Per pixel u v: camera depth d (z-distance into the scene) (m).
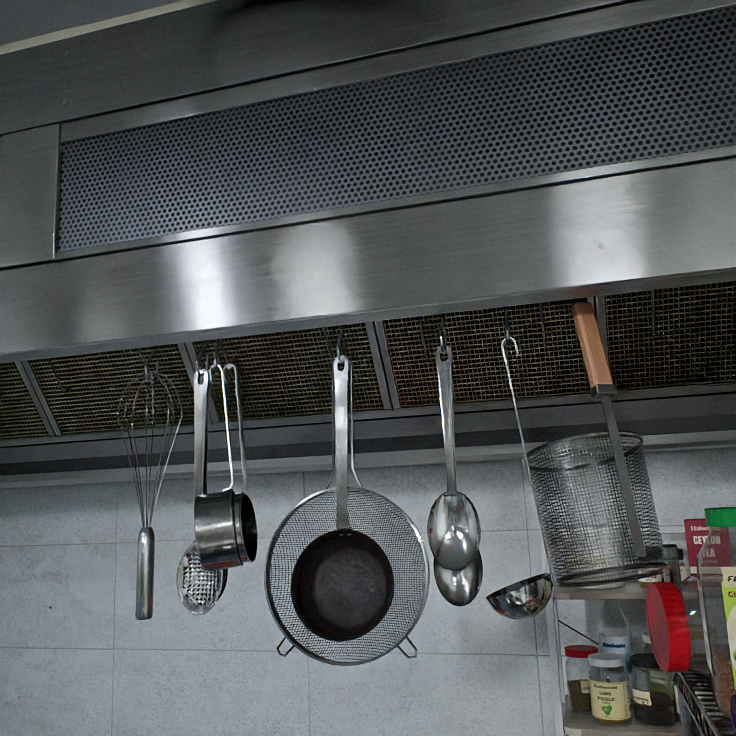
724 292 1.492
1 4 0.954
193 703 1.967
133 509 2.119
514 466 1.837
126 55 0.981
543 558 1.390
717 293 1.496
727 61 0.763
